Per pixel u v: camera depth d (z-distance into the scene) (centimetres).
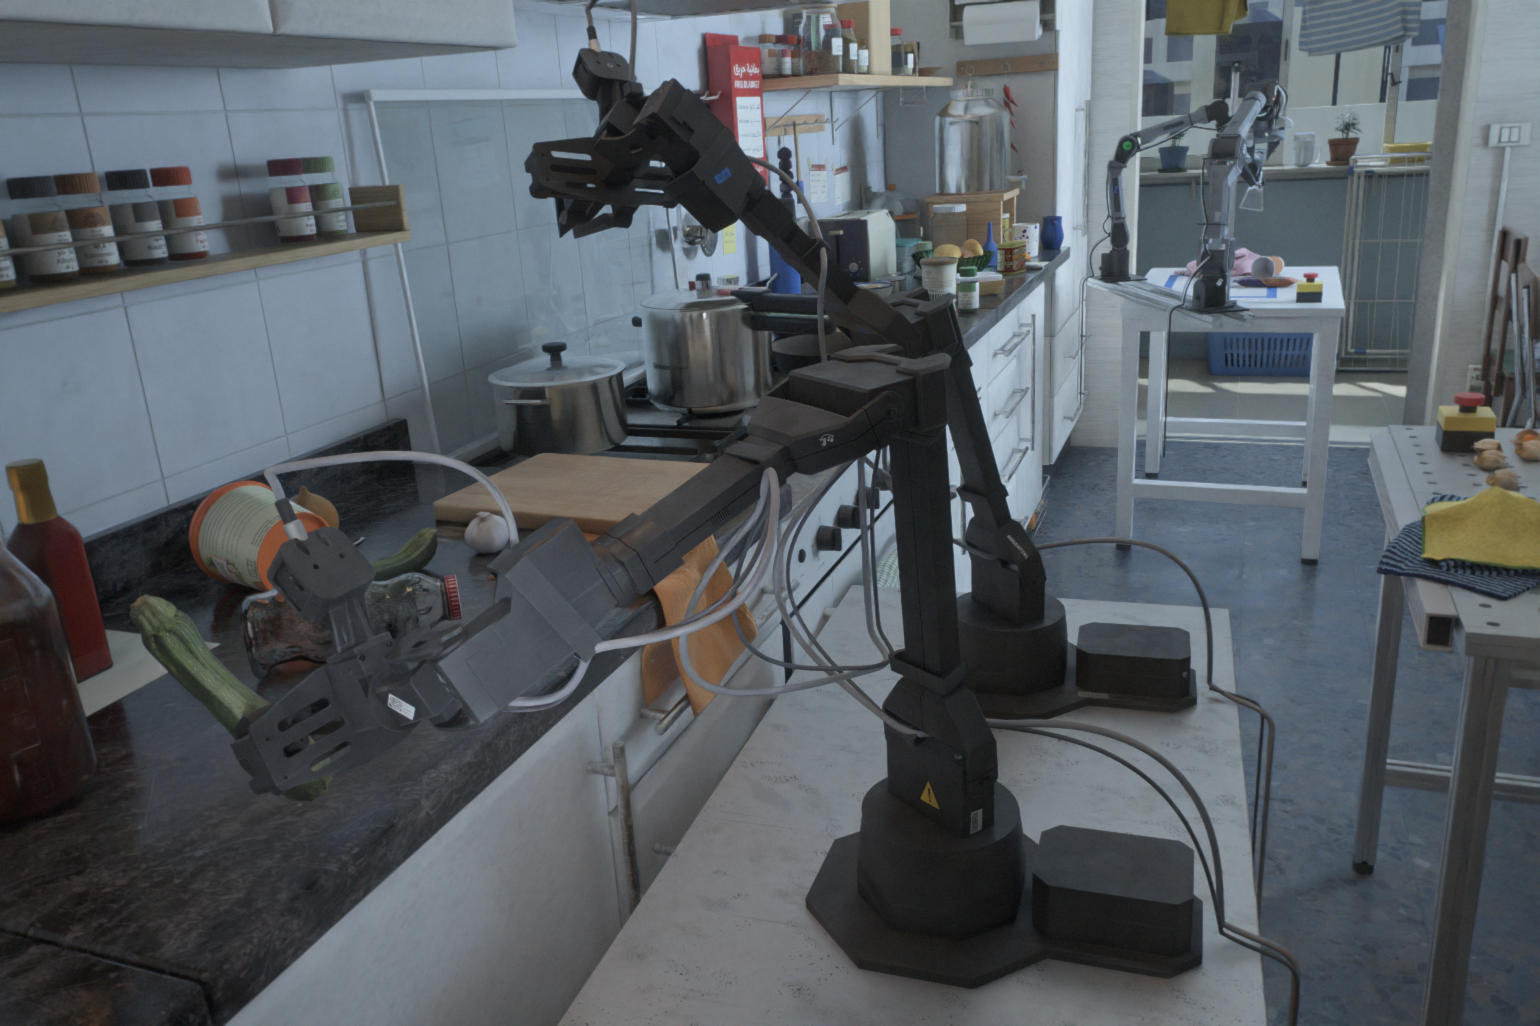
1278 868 220.3
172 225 132.4
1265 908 209.8
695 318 194.3
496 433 192.3
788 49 297.0
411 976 91.3
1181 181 619.0
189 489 143.9
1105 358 481.7
